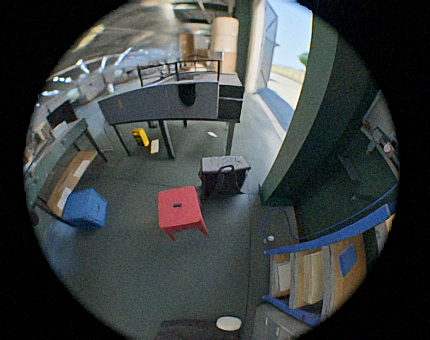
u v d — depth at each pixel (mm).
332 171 695
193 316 543
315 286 321
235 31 2487
